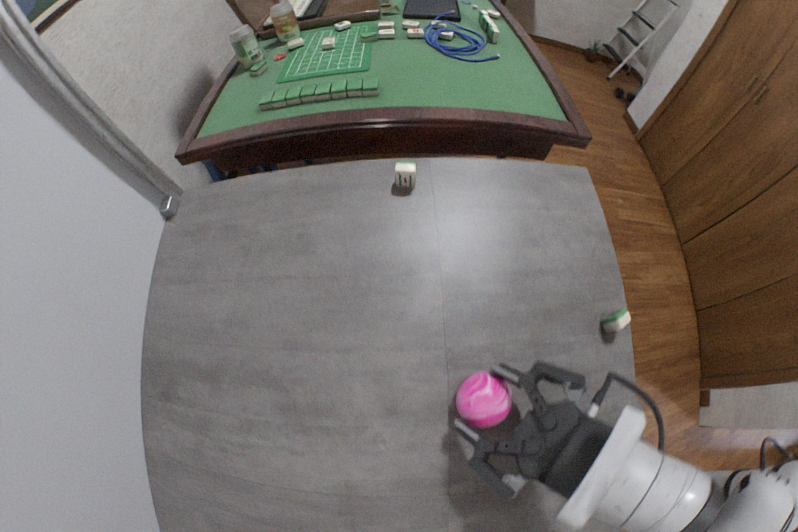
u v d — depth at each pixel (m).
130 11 0.354
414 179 0.398
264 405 0.333
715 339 0.831
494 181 0.418
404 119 0.432
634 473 0.119
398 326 0.359
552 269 0.372
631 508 0.105
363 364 0.346
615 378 0.200
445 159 0.434
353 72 0.499
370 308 0.367
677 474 0.096
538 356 0.338
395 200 0.413
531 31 1.665
